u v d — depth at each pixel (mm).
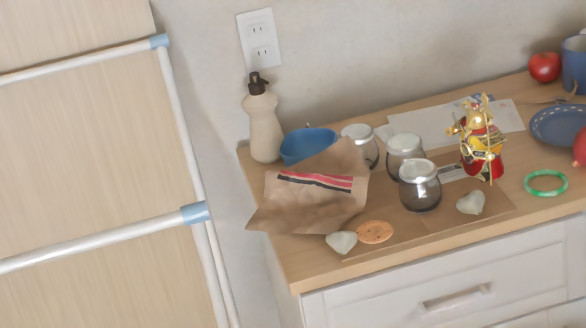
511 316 1623
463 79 1932
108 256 1865
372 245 1520
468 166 1630
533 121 1729
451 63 1907
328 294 1499
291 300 1630
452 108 1845
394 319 1559
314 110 1880
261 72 1811
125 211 1826
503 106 1821
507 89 1878
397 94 1910
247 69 1794
